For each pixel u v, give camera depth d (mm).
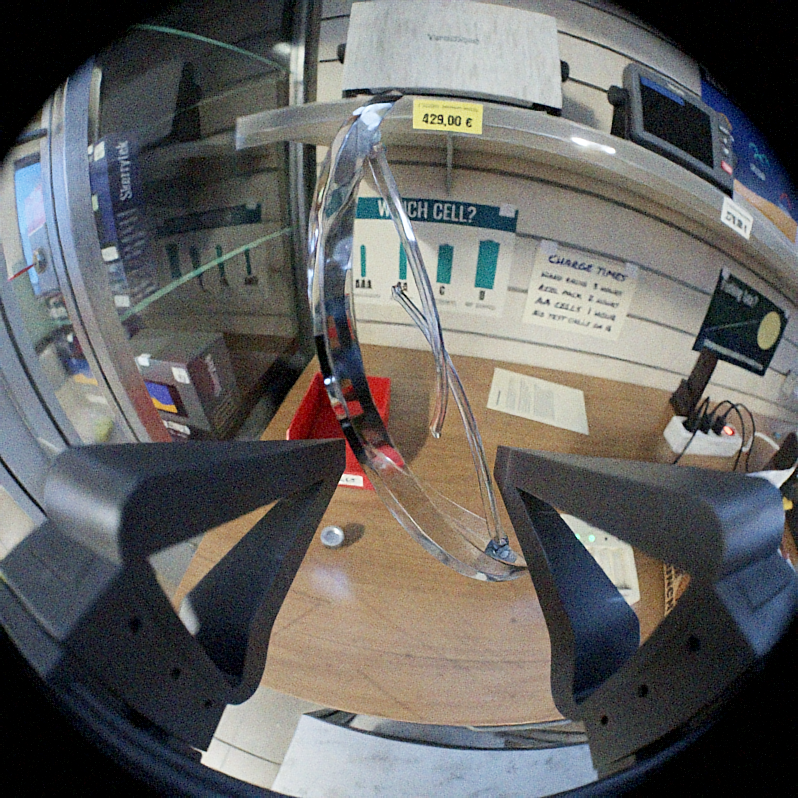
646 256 421
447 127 198
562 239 450
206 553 294
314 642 236
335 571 297
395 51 211
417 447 436
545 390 548
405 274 546
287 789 149
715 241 345
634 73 159
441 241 498
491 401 518
